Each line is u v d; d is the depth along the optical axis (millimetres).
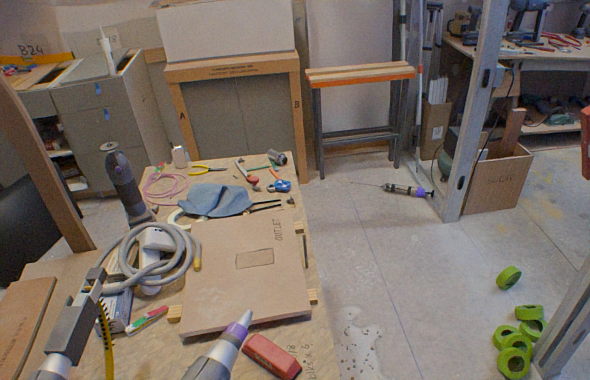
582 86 3454
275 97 2355
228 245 1040
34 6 2285
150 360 818
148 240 955
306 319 890
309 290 932
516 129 2296
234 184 1330
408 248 2243
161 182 1349
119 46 2538
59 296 1351
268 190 1284
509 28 2896
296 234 1121
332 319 1871
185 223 1172
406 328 1824
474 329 1812
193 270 972
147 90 2622
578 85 3440
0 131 2155
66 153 2394
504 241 2270
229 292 914
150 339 859
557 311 1461
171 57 2155
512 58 2476
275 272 959
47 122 2731
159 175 1378
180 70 2115
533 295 1956
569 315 1392
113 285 912
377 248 2249
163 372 797
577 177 2780
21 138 1187
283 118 2454
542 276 2053
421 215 2476
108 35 2470
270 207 1218
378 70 2422
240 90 2288
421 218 2453
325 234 2355
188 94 2244
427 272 2095
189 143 2416
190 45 2134
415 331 1810
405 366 1676
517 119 2249
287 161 1416
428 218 2451
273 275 952
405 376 1641
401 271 2104
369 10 2592
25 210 2078
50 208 1384
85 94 2125
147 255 972
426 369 1663
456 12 2699
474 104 1884
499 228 2361
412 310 1903
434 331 1809
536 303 1917
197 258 978
